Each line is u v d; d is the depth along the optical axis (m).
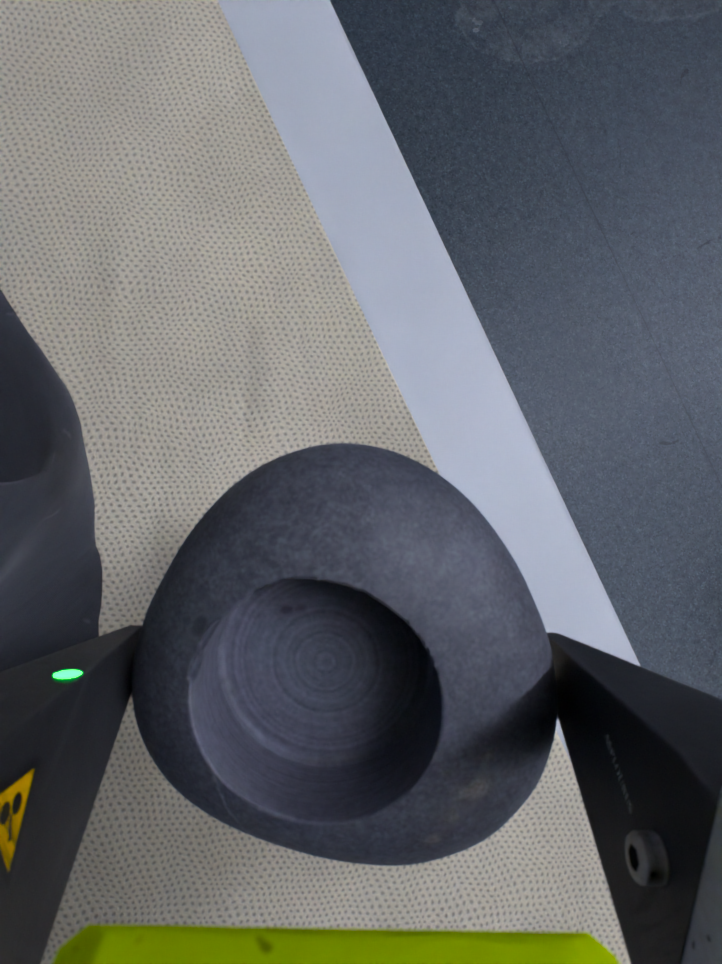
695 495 1.235
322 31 0.235
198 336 0.217
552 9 1.276
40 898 0.089
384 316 0.230
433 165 1.202
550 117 1.253
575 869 0.222
